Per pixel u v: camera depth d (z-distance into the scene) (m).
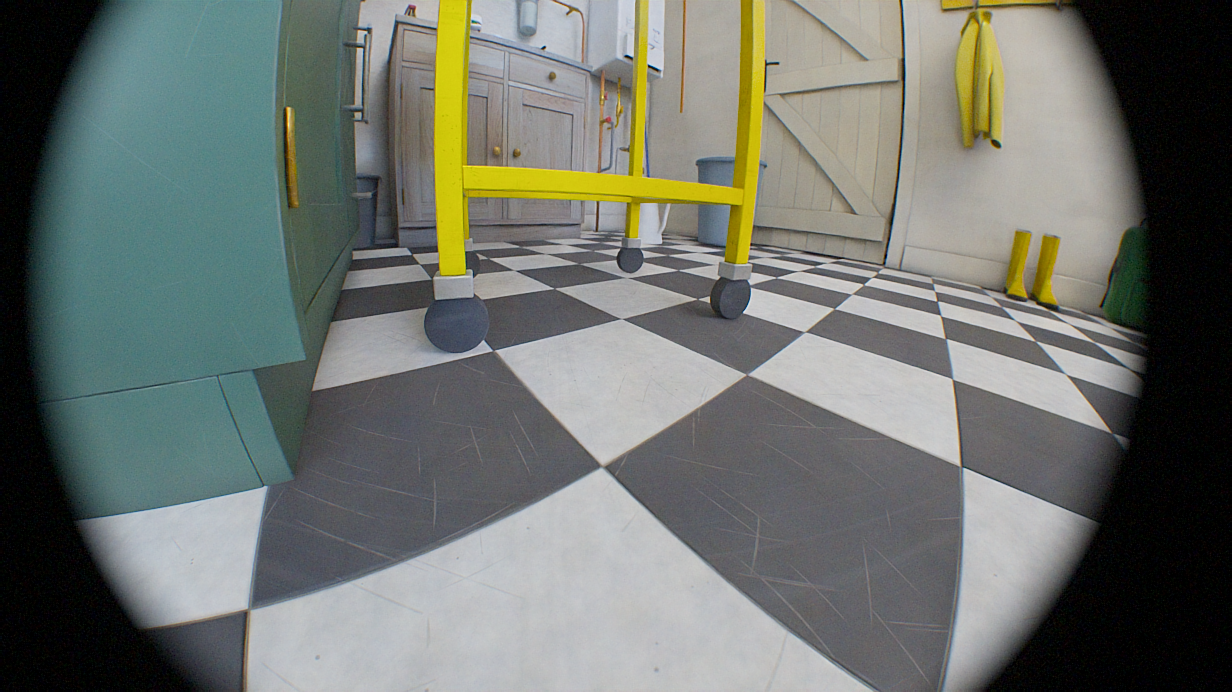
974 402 0.227
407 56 0.931
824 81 1.262
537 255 1.021
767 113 1.544
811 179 1.425
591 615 0.106
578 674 0.083
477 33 1.036
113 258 0.079
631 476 0.186
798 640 0.087
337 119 0.407
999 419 0.194
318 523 0.128
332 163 0.383
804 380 0.298
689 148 1.972
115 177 0.073
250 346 0.128
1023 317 0.501
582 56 1.660
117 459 0.082
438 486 0.168
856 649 0.077
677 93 1.973
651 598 0.113
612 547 0.139
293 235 0.150
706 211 1.517
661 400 0.268
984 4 0.630
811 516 0.148
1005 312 0.545
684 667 0.084
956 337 0.398
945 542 0.109
